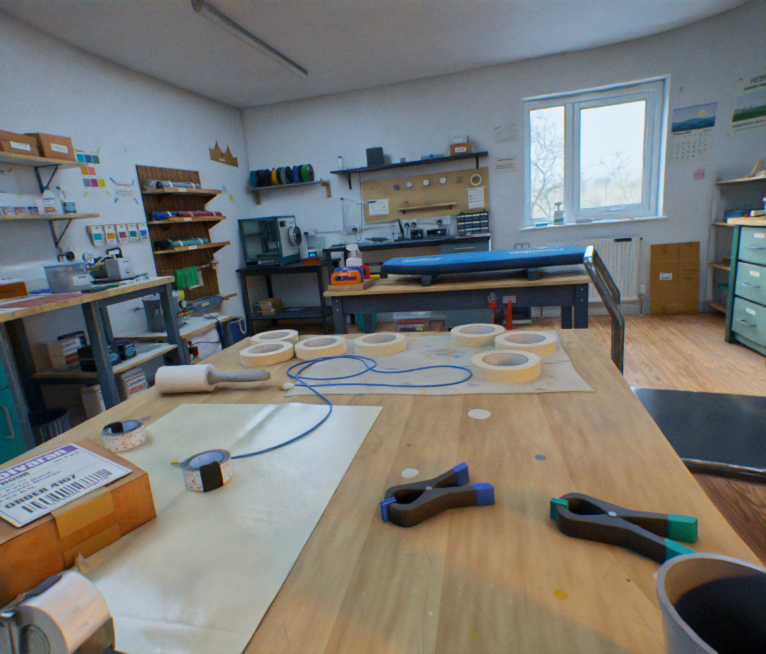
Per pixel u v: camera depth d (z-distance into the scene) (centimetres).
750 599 27.7
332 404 79.6
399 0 288.9
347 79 442.6
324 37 335.7
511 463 56.9
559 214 462.3
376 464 59.3
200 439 71.1
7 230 271.9
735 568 27.5
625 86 435.8
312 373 96.4
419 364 96.0
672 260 443.7
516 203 468.0
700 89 411.6
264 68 389.7
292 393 86.2
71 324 307.8
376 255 515.8
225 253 478.0
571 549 42.3
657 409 194.1
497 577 39.9
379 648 34.4
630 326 422.8
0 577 42.6
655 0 343.1
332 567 42.7
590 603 36.6
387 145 485.7
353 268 247.6
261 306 517.3
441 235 465.1
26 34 294.6
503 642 34.0
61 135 306.1
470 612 36.7
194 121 437.3
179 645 36.1
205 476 56.1
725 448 161.9
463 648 33.8
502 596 37.9
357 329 506.3
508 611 36.5
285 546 45.9
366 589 39.9
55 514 45.0
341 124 492.3
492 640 34.2
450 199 479.7
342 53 371.7
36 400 274.7
